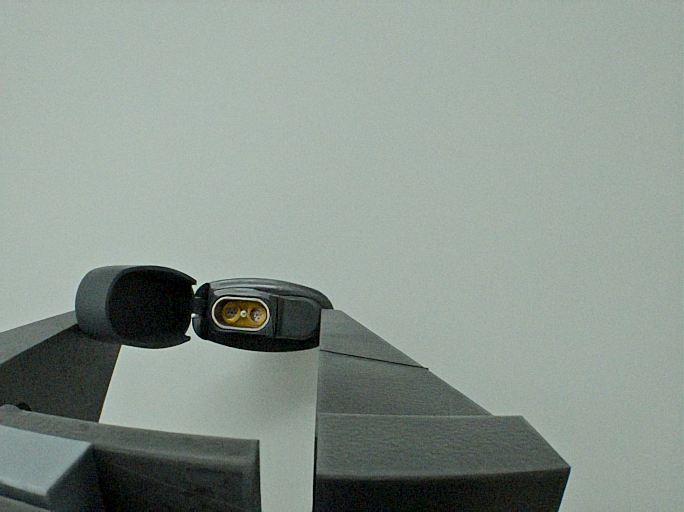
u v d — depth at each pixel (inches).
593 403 7.77
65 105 6.96
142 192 7.14
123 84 7.04
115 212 7.12
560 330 7.67
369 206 7.40
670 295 7.85
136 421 7.24
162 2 7.01
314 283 7.38
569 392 7.72
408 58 7.37
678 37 7.82
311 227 7.35
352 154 7.36
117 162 7.09
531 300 7.62
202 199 7.22
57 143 6.98
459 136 7.47
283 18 7.20
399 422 1.99
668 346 7.87
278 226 7.31
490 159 7.51
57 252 7.06
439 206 7.47
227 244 7.27
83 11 6.87
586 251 7.68
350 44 7.30
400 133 7.40
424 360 7.52
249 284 5.03
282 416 7.40
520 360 7.63
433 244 7.48
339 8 7.26
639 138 7.73
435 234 7.48
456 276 7.52
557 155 7.60
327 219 7.36
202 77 7.14
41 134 6.94
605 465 7.83
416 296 7.49
